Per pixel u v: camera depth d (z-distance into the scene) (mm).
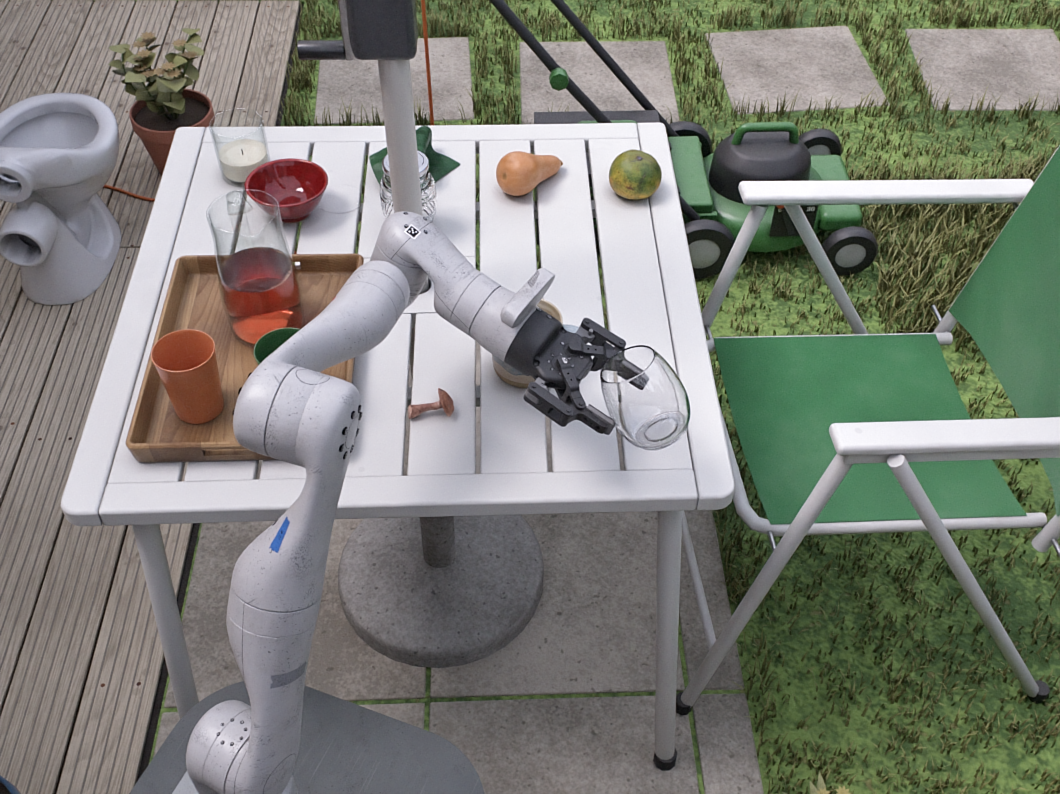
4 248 2531
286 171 1762
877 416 1933
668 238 1724
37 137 2771
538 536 2243
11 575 2173
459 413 1479
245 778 1239
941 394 1979
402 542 2148
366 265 1287
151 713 1991
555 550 2220
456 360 1544
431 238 1334
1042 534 1780
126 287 2727
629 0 3692
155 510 1368
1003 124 3228
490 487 1394
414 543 2141
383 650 2049
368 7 1315
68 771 1913
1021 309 1913
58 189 2561
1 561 2193
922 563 2215
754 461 1840
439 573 2093
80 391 2495
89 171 2551
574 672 2041
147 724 1971
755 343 2012
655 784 1903
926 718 1994
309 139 1888
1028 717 2000
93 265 2703
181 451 1398
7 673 2034
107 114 2701
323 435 1082
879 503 1787
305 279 1643
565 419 1293
